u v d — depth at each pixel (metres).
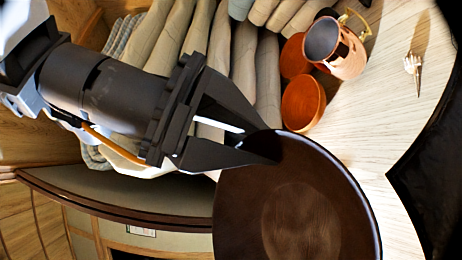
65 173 0.464
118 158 0.249
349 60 0.127
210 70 0.083
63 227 0.809
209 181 1.041
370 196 0.124
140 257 3.325
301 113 0.293
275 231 0.123
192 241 1.196
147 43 0.308
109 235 1.007
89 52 0.068
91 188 0.424
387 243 0.072
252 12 0.261
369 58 0.129
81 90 0.065
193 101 0.078
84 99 0.068
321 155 0.059
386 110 0.113
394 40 0.076
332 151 0.213
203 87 0.081
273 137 0.094
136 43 0.280
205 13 0.325
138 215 0.360
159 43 0.286
